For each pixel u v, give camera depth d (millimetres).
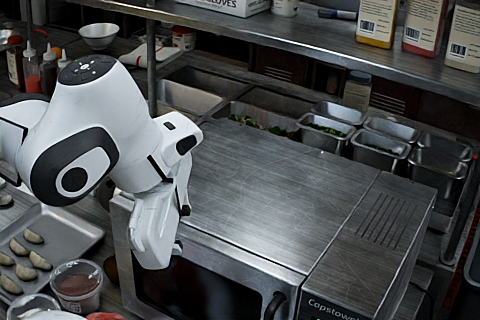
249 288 881
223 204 982
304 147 1164
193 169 1070
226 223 938
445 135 1896
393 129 1712
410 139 1694
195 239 898
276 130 1908
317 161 1120
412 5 1195
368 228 946
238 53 4181
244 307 947
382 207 1000
